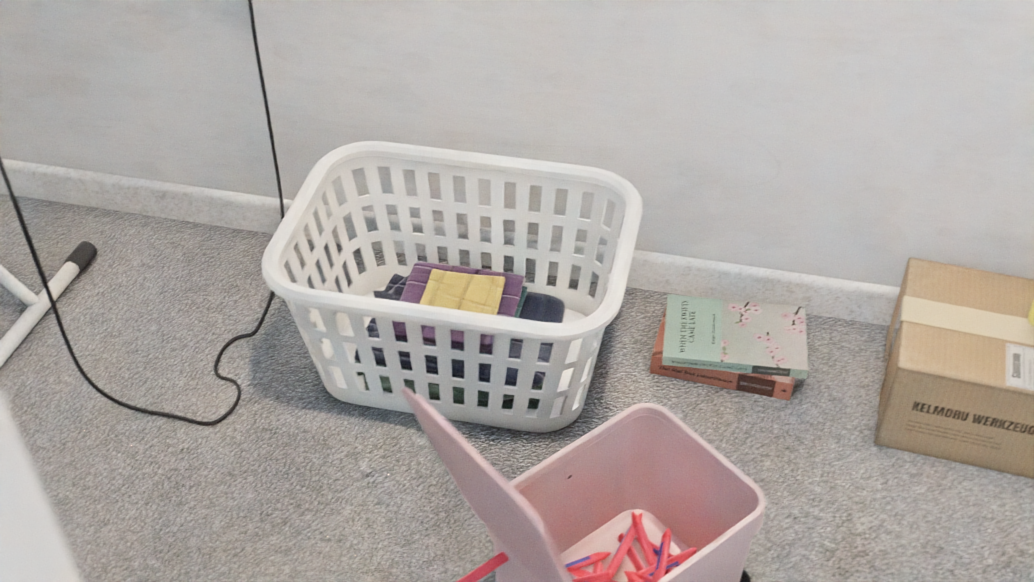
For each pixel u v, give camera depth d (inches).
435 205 68.07
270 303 70.64
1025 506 59.55
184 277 72.64
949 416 59.70
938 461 61.72
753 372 64.50
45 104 73.69
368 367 61.57
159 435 63.27
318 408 64.65
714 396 65.16
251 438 63.09
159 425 63.80
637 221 61.67
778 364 64.14
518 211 67.14
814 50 59.55
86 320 69.87
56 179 76.93
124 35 68.78
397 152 66.40
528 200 66.61
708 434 63.15
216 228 76.13
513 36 62.96
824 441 62.75
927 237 65.33
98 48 69.84
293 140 71.06
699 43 60.75
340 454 62.25
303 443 62.82
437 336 58.23
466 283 65.62
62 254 74.30
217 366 66.79
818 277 68.69
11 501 15.74
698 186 66.57
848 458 61.89
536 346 57.17
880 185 63.83
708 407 64.57
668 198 67.58
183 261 73.75
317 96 68.50
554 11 61.43
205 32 67.34
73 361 60.95
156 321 69.78
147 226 76.31
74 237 75.53
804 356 64.58
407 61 65.52
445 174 66.82
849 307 69.01
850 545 57.87
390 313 56.84
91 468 61.63
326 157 65.70
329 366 62.48
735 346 65.17
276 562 57.29
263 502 59.96
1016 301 62.03
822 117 61.93
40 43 70.59
